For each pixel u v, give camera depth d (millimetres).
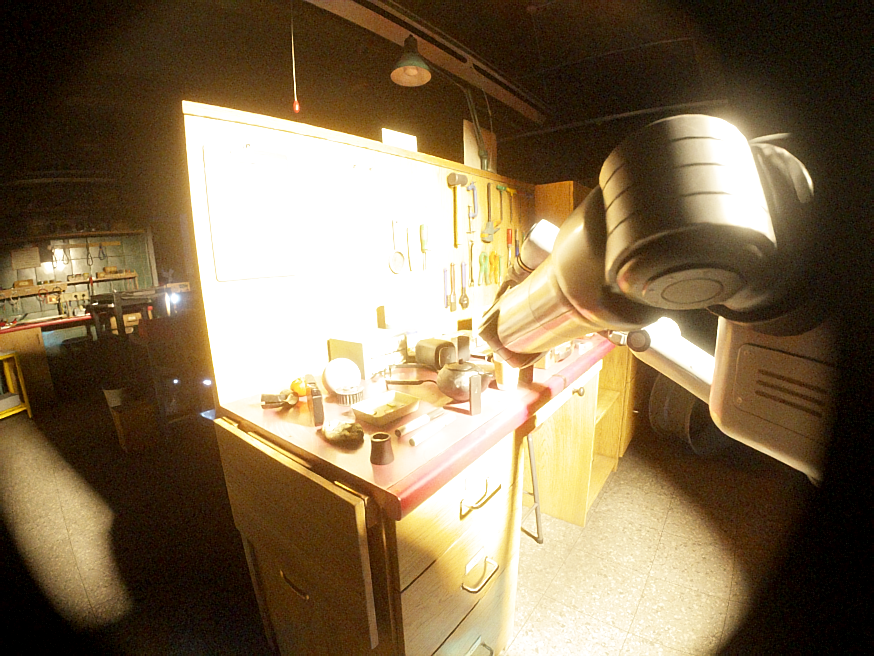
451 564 717
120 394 2627
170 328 2608
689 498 1701
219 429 858
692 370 568
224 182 857
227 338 913
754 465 1879
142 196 4391
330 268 1118
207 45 2790
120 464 2317
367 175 1187
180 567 1459
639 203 205
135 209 4337
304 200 1032
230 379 929
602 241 239
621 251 214
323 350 1134
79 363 4123
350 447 671
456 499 702
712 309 251
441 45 1748
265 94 3884
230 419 875
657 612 1131
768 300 202
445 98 4340
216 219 855
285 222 990
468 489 732
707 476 1854
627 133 5627
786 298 198
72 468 2248
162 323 2564
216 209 852
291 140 979
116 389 2604
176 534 1665
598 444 2038
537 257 768
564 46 3132
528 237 755
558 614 1188
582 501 1585
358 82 2689
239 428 850
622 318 264
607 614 1160
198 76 3287
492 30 2904
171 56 2850
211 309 877
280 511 721
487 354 1197
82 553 1489
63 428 2900
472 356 1245
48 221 3534
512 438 860
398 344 1138
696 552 1362
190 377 2569
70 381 4062
